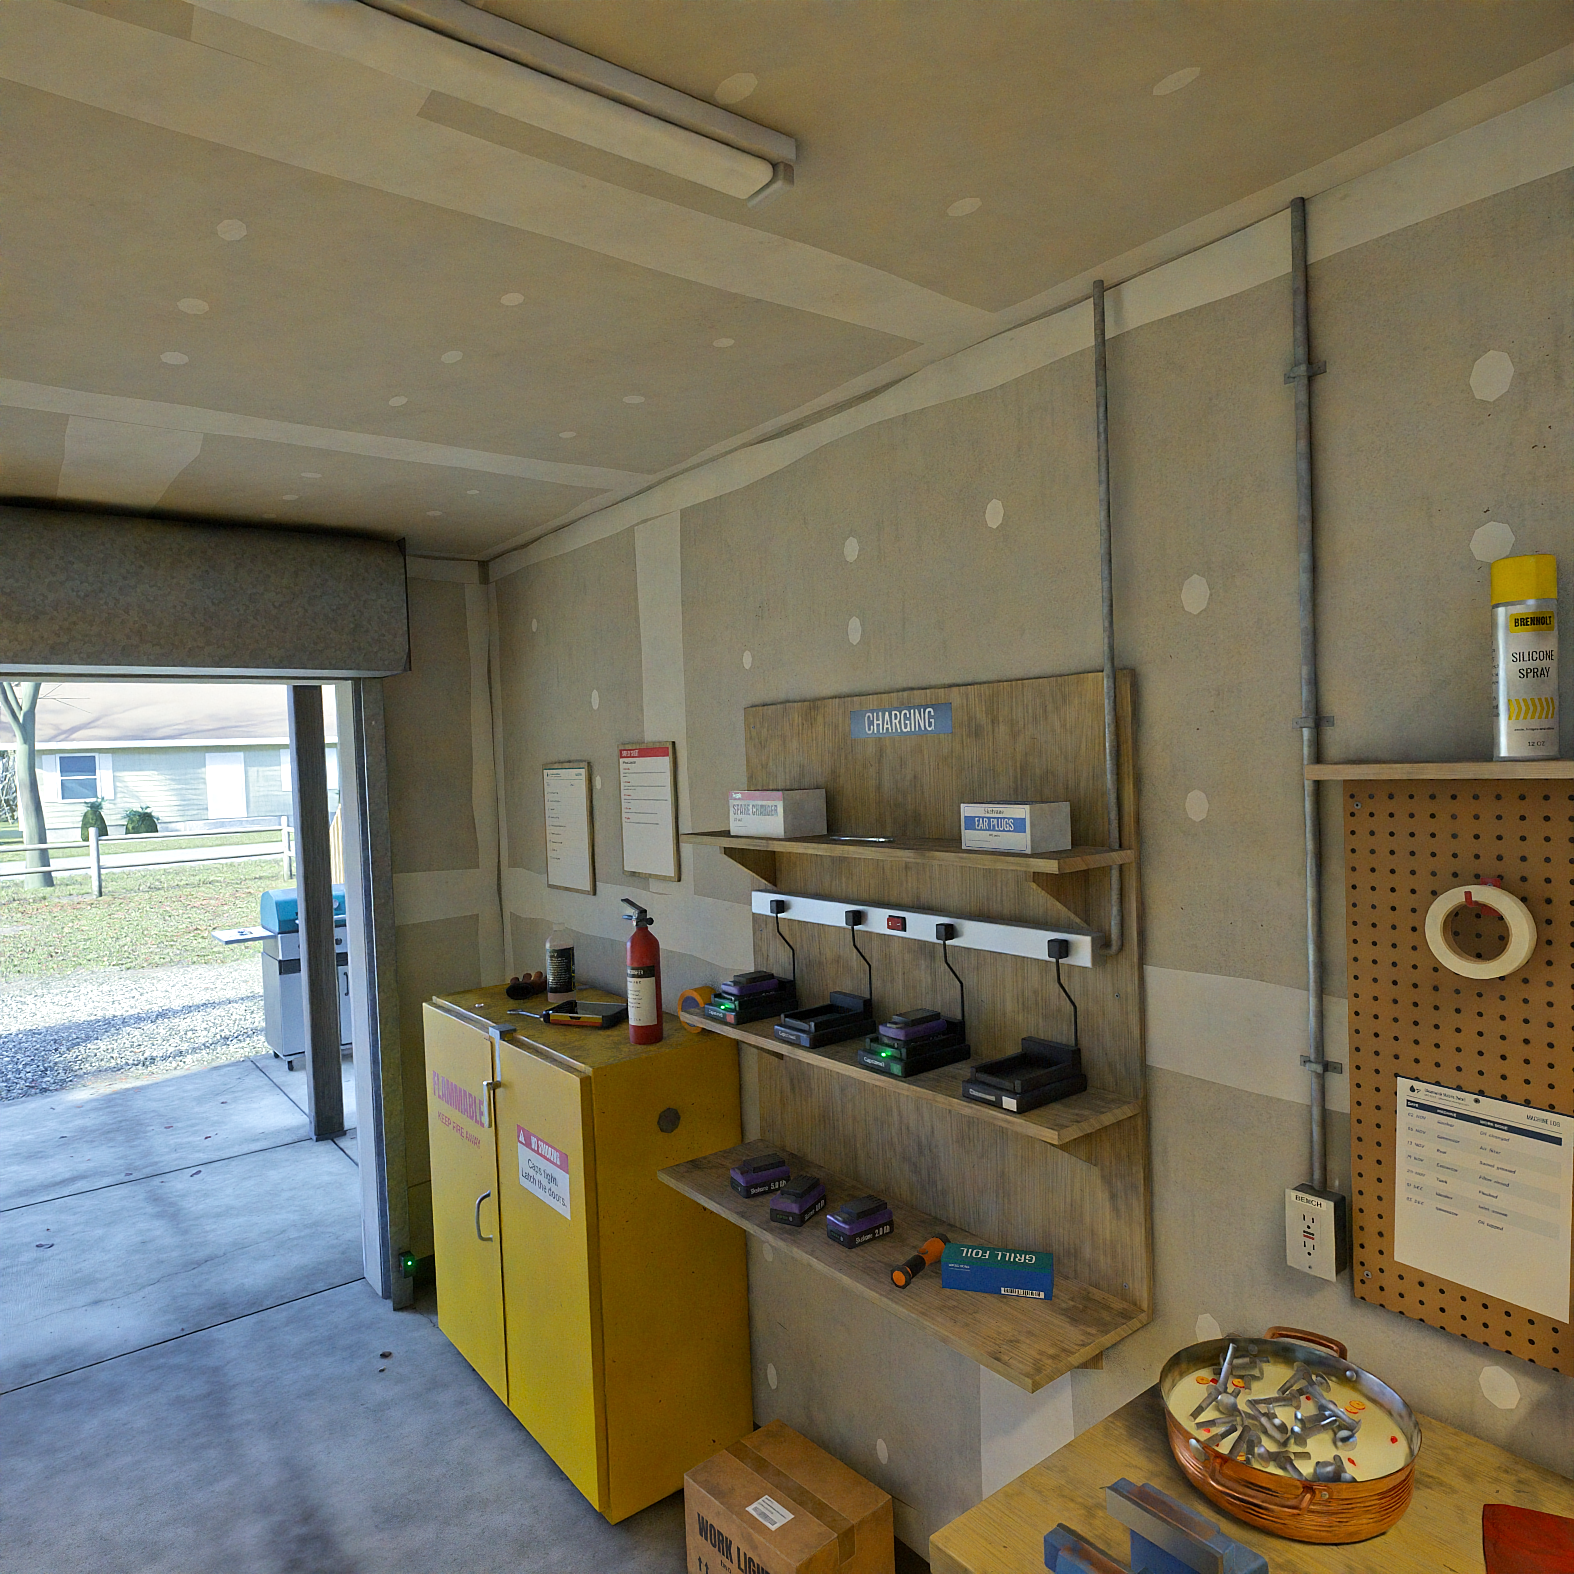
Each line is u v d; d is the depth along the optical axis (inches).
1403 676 56.34
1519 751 48.93
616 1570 94.65
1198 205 59.31
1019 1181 78.17
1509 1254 52.84
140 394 82.22
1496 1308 53.44
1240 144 53.37
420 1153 148.04
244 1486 107.72
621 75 45.48
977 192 57.02
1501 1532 48.28
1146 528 68.08
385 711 145.08
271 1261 157.28
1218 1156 66.21
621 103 46.23
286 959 252.22
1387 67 47.63
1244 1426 51.29
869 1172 91.54
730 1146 107.20
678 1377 103.46
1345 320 57.80
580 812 132.33
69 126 48.28
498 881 154.96
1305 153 54.42
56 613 109.32
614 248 61.68
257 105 47.26
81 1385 126.85
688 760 112.89
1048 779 74.28
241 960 416.07
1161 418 66.86
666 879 116.62
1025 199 57.94
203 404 84.95
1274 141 53.21
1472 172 52.67
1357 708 58.29
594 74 44.69
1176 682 66.93
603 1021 111.83
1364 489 57.44
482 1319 119.80
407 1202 142.78
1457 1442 54.85
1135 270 67.13
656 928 119.93
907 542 85.28
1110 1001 71.08
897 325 74.41
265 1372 128.13
